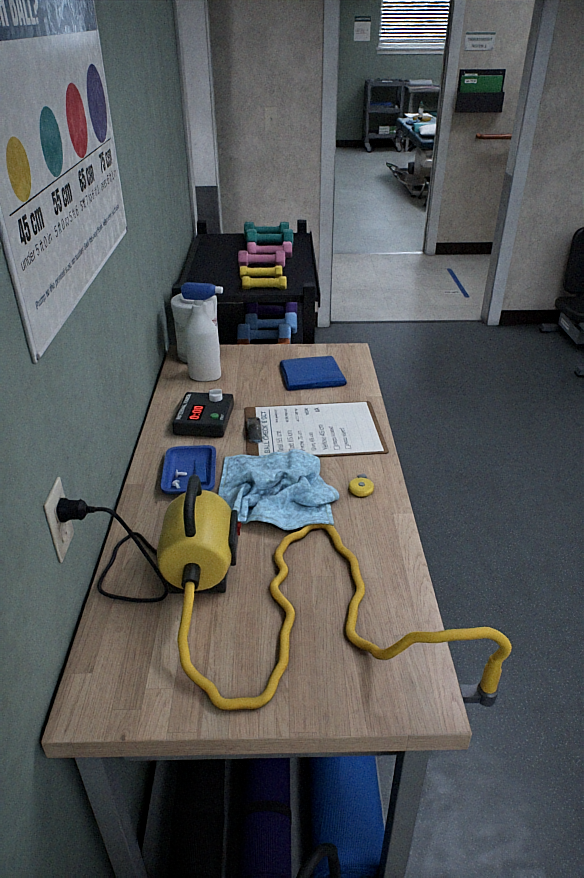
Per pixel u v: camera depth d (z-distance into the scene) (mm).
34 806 873
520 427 3104
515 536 2463
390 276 4862
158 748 883
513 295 4008
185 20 3025
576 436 3038
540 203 3700
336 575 1125
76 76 1073
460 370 3595
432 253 5275
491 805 1632
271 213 3701
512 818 1605
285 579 1117
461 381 3489
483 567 2327
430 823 1596
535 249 3849
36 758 882
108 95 1297
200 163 3376
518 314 4074
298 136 3478
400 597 1082
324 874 1263
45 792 913
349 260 5174
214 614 1053
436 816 1610
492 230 5194
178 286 1856
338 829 1296
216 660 978
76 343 1076
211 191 3454
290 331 2242
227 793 1461
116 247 1345
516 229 3768
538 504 2622
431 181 5013
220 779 1412
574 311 3681
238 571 1133
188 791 1367
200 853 1266
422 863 1521
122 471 1370
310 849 1364
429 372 3576
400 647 892
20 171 837
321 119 3434
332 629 1027
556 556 2373
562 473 2796
